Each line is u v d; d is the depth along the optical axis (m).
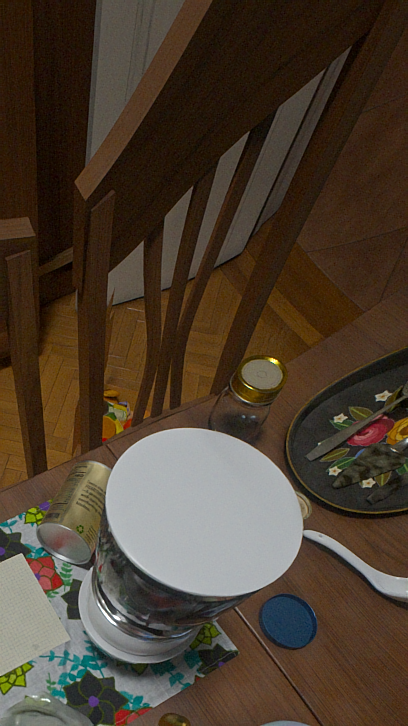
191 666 0.491
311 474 0.591
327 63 0.587
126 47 1.406
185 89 0.498
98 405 0.687
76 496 0.471
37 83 1.472
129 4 1.381
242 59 0.528
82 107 1.549
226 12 0.498
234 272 1.879
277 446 0.611
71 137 1.559
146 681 0.483
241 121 0.558
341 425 0.622
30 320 0.510
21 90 1.157
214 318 1.804
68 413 1.593
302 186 0.637
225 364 0.789
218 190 1.694
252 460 0.265
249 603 0.521
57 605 0.513
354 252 1.863
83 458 0.592
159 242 0.566
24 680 0.480
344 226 1.900
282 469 0.596
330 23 0.569
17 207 1.243
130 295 1.805
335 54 0.588
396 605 0.526
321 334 1.762
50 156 1.546
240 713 0.474
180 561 0.238
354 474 0.589
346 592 0.531
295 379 0.658
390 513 0.574
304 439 0.613
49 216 1.617
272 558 0.240
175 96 0.493
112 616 0.350
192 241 0.594
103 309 0.553
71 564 0.533
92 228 0.484
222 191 1.704
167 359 0.714
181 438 0.269
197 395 1.648
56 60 1.481
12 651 0.490
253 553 0.241
